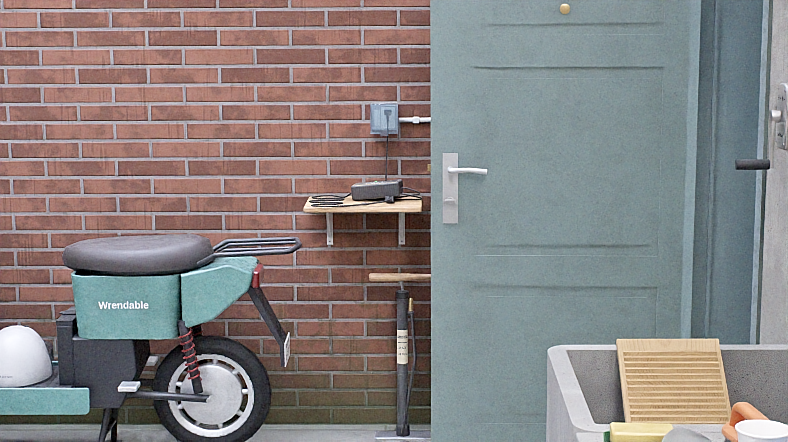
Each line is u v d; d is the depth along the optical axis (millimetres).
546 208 4432
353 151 4903
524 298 4485
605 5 4314
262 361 5040
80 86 4880
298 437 4931
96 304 4520
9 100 4893
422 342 5017
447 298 4498
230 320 5015
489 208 4441
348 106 4876
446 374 4541
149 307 4519
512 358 4522
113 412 4790
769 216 3490
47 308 5019
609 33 4331
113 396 4582
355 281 4983
